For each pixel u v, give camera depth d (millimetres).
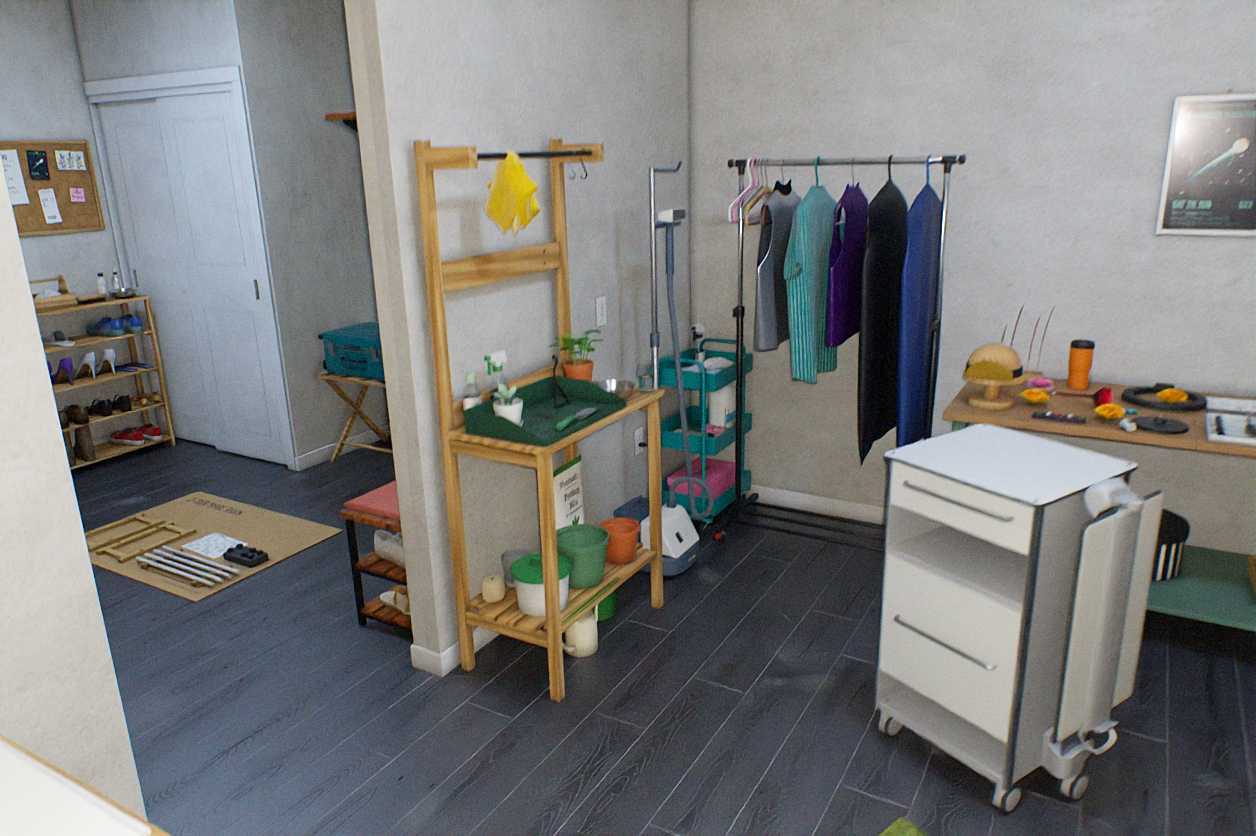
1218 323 3167
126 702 2852
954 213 3520
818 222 3423
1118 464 2223
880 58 3510
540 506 2611
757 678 2885
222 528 4159
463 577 2878
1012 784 2279
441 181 2658
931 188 3243
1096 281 3329
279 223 4604
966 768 2445
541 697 2816
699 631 3173
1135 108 3126
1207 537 3364
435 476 2798
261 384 4902
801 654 3012
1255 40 2911
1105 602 2072
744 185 3934
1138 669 2874
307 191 4731
